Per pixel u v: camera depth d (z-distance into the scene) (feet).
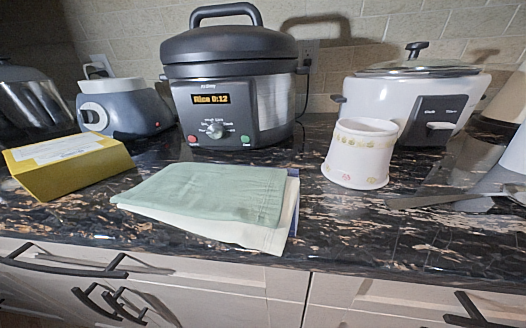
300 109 2.309
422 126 1.046
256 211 0.702
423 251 0.572
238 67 0.961
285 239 0.618
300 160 1.160
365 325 1.080
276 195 0.795
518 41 1.679
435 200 0.731
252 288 0.941
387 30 1.761
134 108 1.513
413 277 0.542
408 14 1.677
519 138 0.907
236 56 0.934
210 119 1.069
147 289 1.173
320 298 0.896
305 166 1.088
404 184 0.886
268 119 1.197
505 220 0.665
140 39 2.101
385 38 1.797
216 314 1.355
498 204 0.738
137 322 1.308
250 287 0.937
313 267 0.588
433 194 0.811
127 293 1.277
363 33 1.798
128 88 1.520
